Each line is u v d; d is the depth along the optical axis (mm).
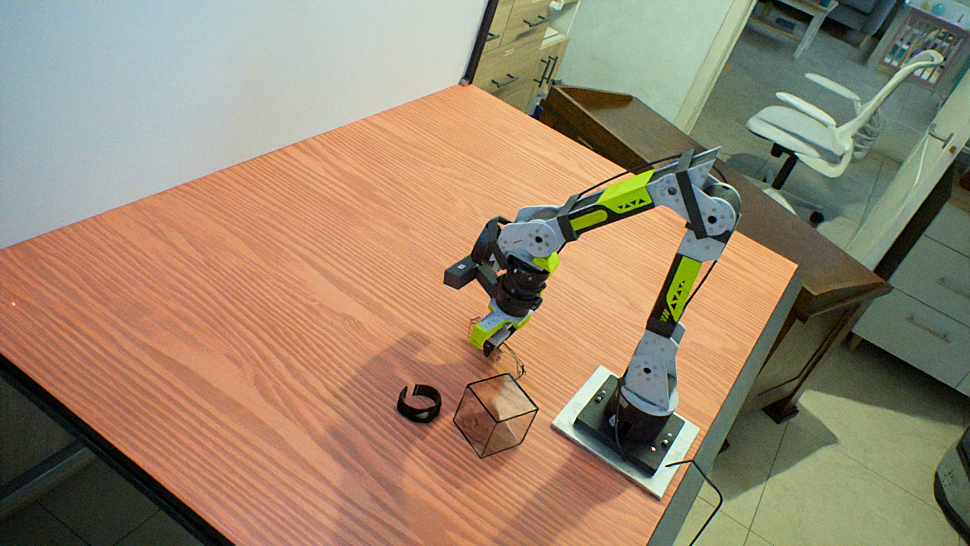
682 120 3792
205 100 1403
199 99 1389
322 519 1011
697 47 3650
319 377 1197
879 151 5557
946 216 2970
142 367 1112
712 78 3674
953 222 2966
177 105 1353
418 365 1282
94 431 1016
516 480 1157
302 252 1418
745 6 3481
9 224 1194
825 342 2628
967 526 2626
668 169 1120
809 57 7110
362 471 1087
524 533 1089
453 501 1094
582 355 1432
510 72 3279
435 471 1125
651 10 3686
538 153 2021
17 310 1125
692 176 1063
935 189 3346
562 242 1178
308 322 1283
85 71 1164
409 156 1807
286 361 1202
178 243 1337
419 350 1311
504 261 1222
